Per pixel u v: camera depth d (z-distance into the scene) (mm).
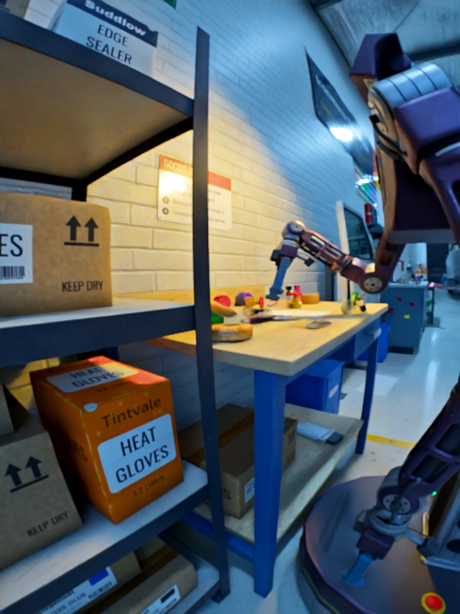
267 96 1556
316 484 769
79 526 312
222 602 480
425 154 263
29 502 263
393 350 2933
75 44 235
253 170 1440
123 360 882
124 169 852
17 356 232
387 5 2341
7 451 256
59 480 304
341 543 501
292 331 642
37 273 320
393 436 1315
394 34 367
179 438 815
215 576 491
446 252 16809
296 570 581
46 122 397
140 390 391
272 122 1601
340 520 582
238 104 1320
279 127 1671
